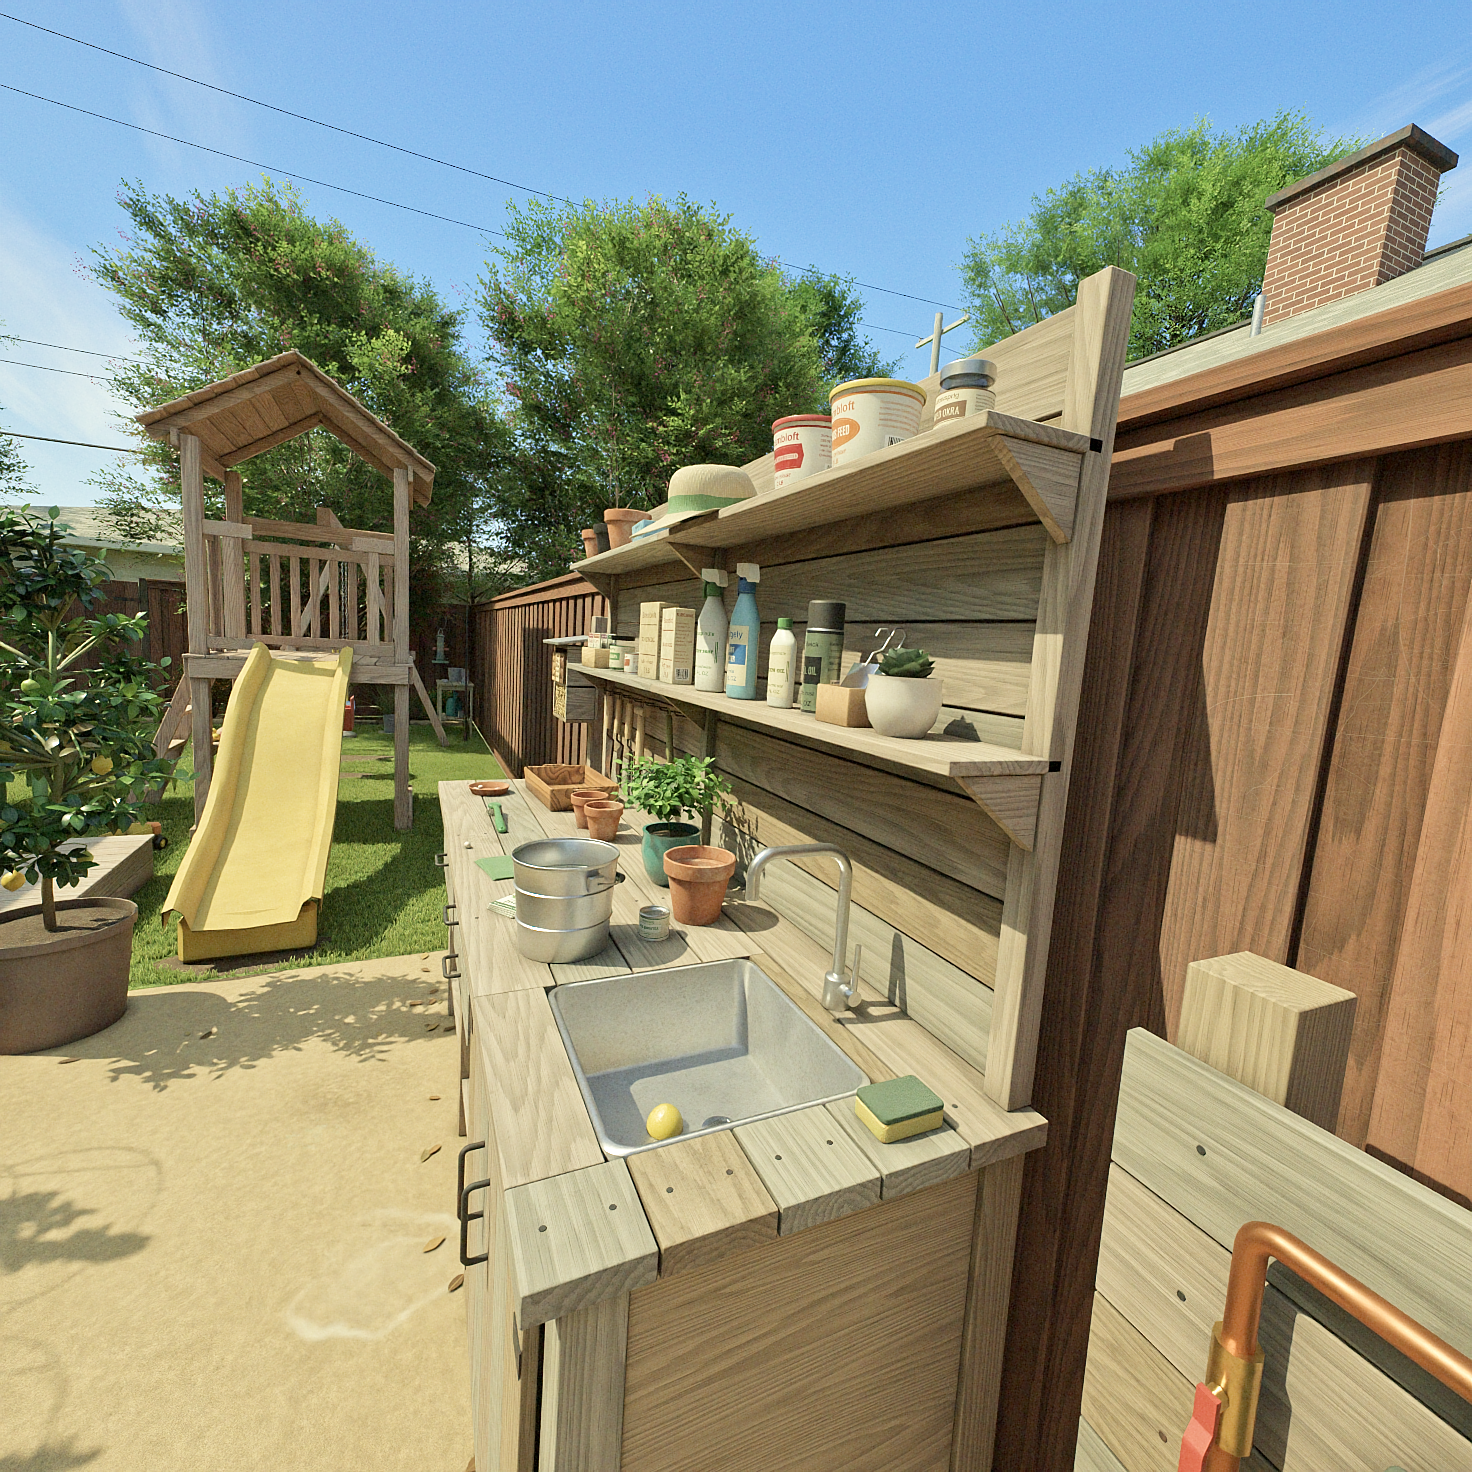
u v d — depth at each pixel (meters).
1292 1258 0.525
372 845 4.661
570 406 9.921
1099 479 0.827
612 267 9.672
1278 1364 0.571
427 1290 1.593
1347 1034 0.610
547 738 5.047
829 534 1.358
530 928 1.237
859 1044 1.051
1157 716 0.935
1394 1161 0.704
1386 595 0.721
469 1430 1.330
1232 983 0.617
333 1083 2.267
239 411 4.642
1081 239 16.477
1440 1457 0.487
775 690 1.323
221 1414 1.340
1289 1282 0.563
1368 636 0.734
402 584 4.795
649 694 2.388
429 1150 1.995
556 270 8.916
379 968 3.024
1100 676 0.991
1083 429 0.816
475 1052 1.302
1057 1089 1.059
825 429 1.166
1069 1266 1.060
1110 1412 0.704
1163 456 0.894
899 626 1.161
